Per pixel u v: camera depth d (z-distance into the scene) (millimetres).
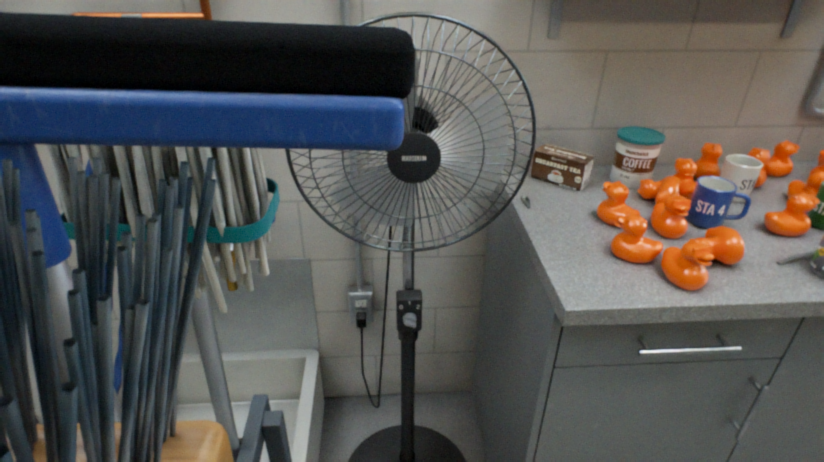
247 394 1780
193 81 261
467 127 938
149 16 1141
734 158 1275
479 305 1695
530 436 1148
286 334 1700
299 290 1609
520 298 1198
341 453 1682
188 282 111
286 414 1757
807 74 1356
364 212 1005
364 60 261
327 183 1427
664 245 1089
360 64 262
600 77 1322
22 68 252
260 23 259
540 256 1048
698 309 926
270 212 545
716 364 1065
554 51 1280
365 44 259
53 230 310
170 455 125
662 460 1230
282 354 1715
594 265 1023
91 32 248
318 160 1389
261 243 551
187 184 103
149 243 80
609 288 959
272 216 554
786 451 1245
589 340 1004
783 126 1430
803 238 1120
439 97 1321
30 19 247
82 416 72
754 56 1321
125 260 80
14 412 54
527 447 1171
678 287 964
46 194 301
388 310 1680
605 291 951
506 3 1214
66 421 56
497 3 1213
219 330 1672
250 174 503
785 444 1230
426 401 1867
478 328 1739
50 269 319
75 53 250
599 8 1234
